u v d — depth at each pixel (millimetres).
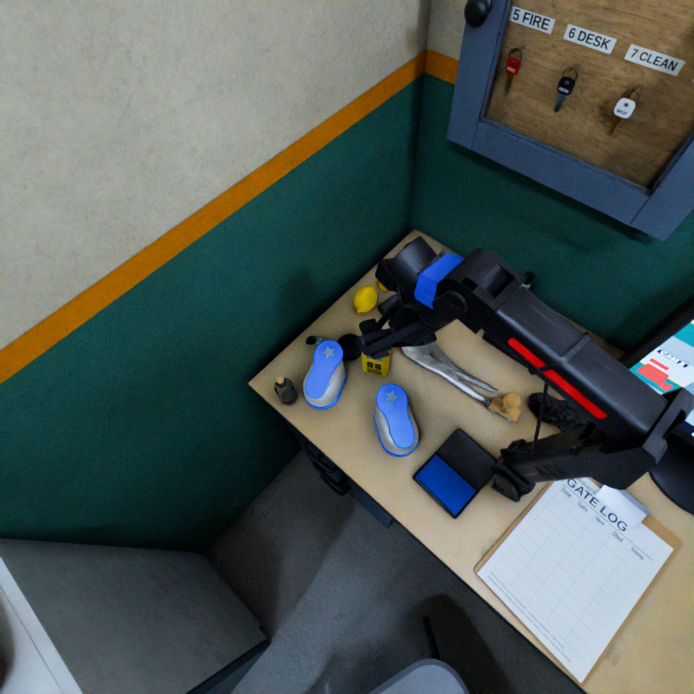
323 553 1436
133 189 493
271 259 769
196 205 574
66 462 676
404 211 1068
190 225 584
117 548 958
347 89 661
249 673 1286
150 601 882
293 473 1571
